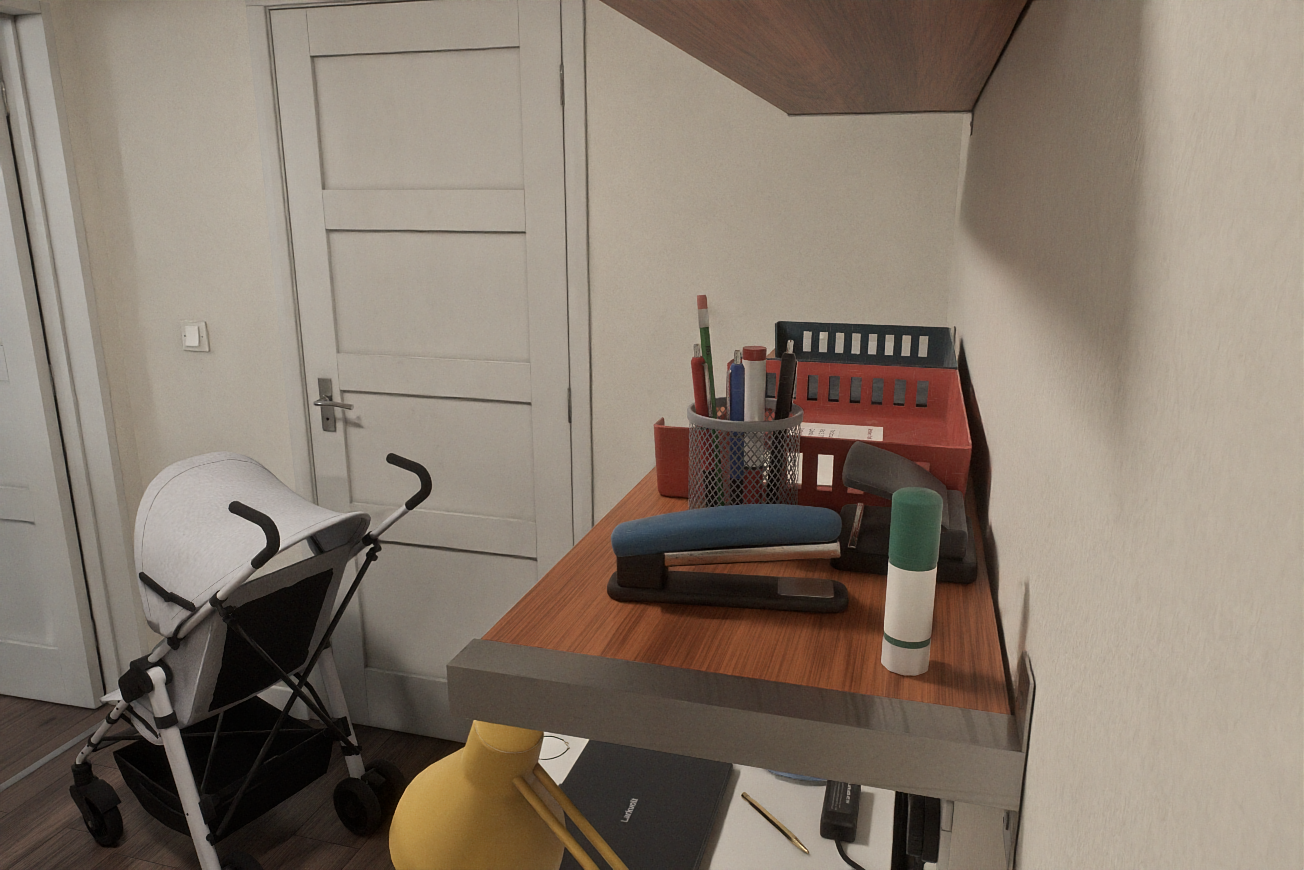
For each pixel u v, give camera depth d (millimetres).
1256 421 168
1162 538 223
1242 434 174
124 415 2696
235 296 2518
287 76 2316
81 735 2724
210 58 2361
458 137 2245
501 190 2233
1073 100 416
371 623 2684
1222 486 183
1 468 2721
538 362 2317
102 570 2752
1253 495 167
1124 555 259
